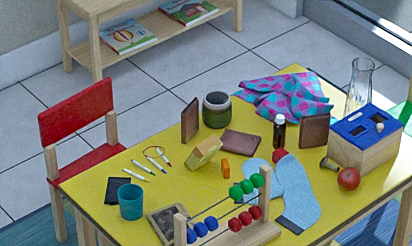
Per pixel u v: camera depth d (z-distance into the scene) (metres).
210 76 3.835
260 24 4.133
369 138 2.575
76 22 3.889
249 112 2.841
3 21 3.633
